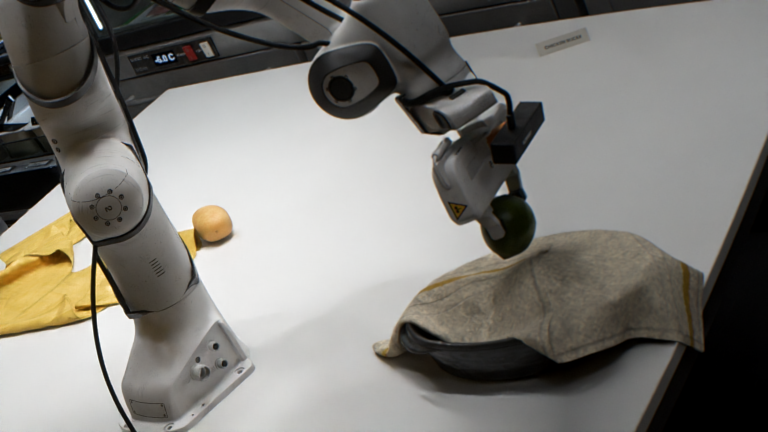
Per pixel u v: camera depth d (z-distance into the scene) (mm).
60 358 2172
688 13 2074
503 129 1399
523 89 2153
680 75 1897
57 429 1964
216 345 1790
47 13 1603
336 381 1683
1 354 2310
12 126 4041
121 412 1774
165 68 3313
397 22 1386
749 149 1611
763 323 2027
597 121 1914
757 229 2498
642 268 1387
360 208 2081
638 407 1318
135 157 1708
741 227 1551
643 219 1616
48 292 2440
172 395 1774
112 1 3549
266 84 2853
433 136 2175
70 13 1615
